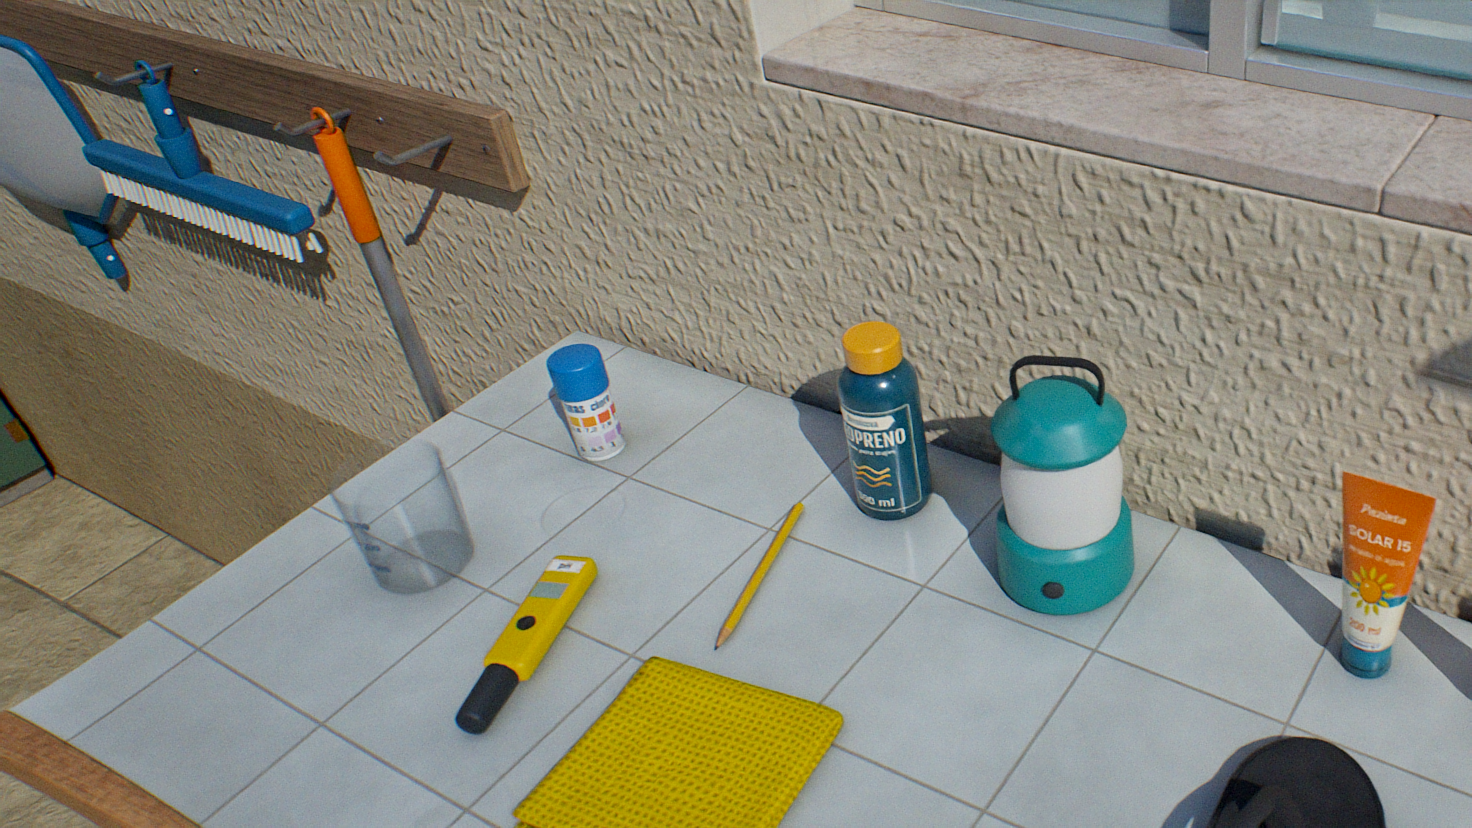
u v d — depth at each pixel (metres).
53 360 2.110
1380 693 0.905
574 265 1.252
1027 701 0.899
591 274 1.247
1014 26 1.018
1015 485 0.915
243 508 2.038
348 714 0.888
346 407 1.652
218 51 1.307
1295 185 0.839
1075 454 0.882
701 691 0.891
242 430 1.865
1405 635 0.949
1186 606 0.972
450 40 1.154
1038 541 0.934
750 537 1.038
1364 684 0.911
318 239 1.455
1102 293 0.966
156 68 1.350
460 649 0.940
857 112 0.979
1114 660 0.929
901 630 0.954
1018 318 1.020
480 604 0.977
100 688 0.901
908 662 0.929
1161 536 1.036
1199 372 0.964
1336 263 0.857
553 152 1.172
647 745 0.856
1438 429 0.893
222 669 0.918
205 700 0.894
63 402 2.202
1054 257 0.968
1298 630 0.953
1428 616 0.965
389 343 1.506
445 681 0.914
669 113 1.074
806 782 0.845
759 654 0.936
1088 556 0.936
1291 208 0.850
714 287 1.173
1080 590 0.949
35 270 1.930
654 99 1.073
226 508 2.079
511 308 1.344
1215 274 0.908
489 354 1.414
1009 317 1.024
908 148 0.975
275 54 1.288
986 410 1.097
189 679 0.910
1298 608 0.971
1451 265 0.819
